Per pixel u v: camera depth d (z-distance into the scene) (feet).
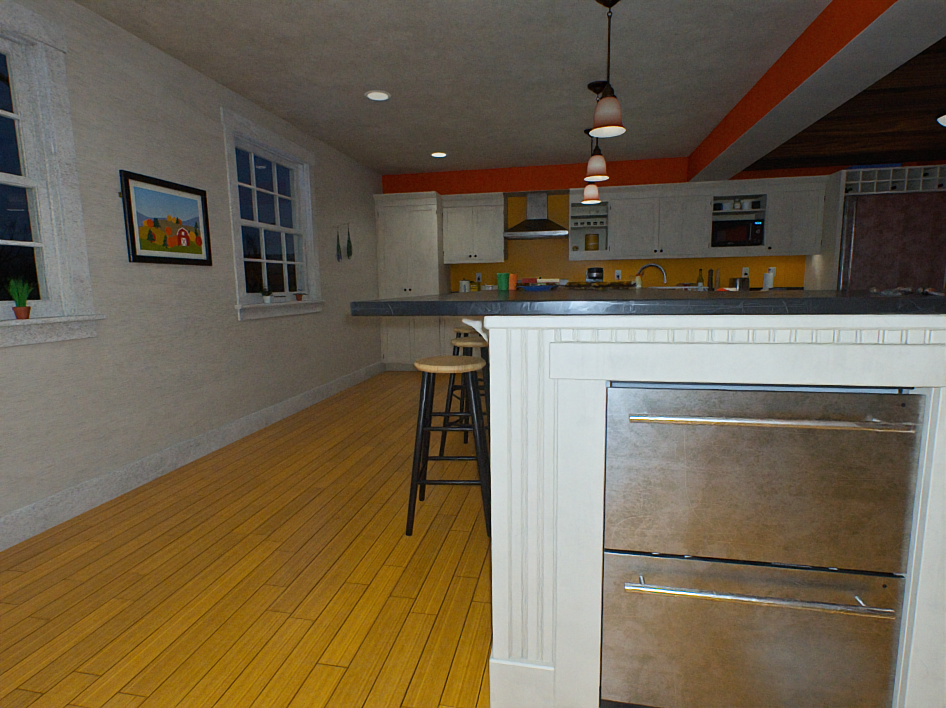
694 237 18.428
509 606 3.834
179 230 9.865
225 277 11.247
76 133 7.839
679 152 17.502
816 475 3.324
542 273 20.768
